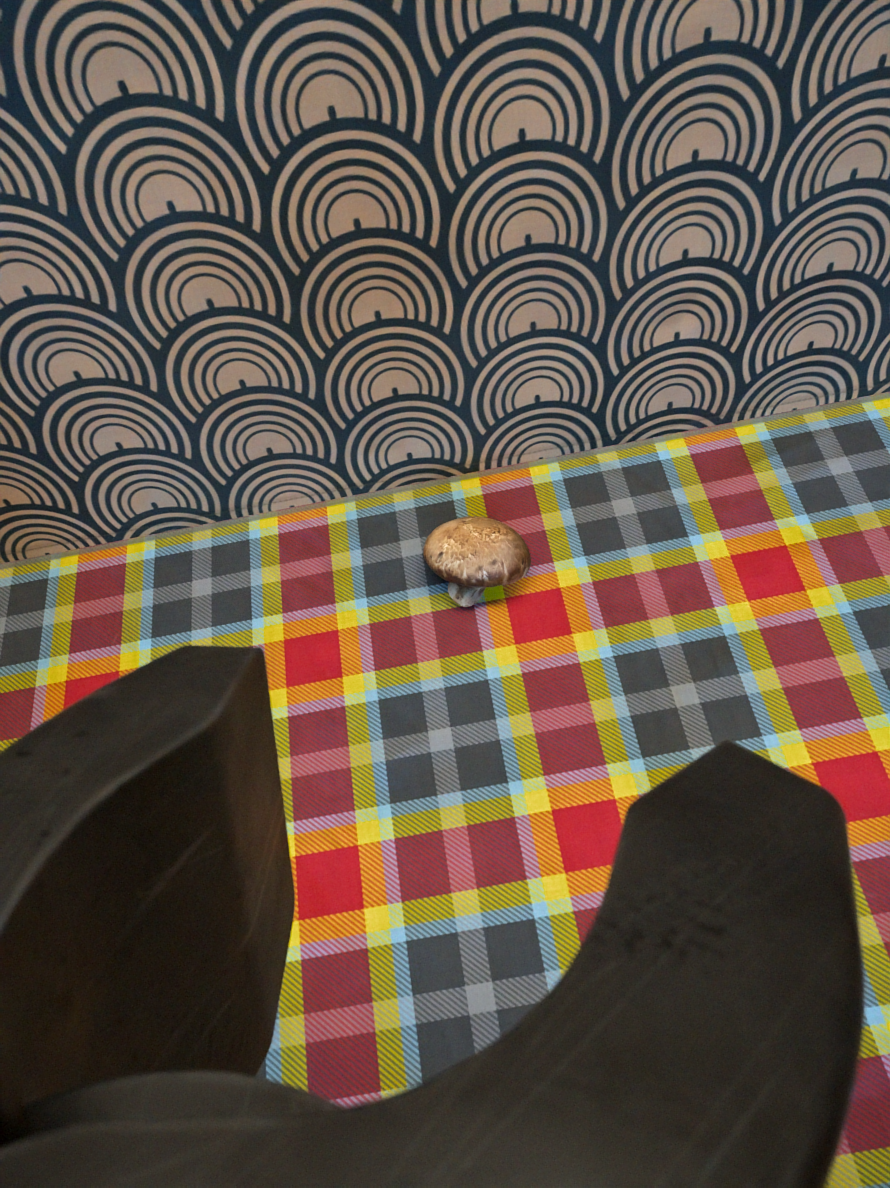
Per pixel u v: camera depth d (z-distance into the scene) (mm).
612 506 461
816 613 414
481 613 437
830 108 349
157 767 111
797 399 473
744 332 432
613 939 87
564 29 313
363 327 401
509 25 310
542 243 379
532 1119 72
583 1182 68
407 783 395
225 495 474
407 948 358
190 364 405
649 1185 68
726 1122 72
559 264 389
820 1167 70
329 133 331
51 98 309
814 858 102
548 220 371
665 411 468
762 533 441
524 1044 77
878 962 334
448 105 329
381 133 334
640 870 96
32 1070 93
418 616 440
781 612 416
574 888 362
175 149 329
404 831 384
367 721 413
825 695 392
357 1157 69
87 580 479
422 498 480
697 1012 80
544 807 381
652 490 463
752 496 453
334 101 322
